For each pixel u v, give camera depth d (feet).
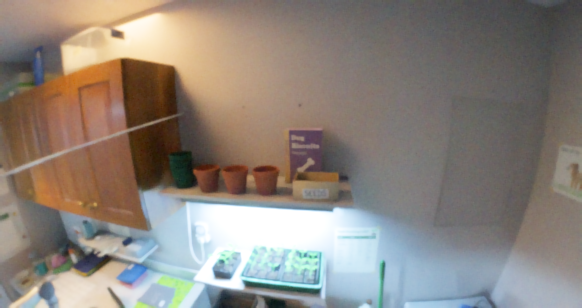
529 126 2.474
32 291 1.879
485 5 2.173
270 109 3.058
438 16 2.361
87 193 2.765
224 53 2.938
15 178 3.283
